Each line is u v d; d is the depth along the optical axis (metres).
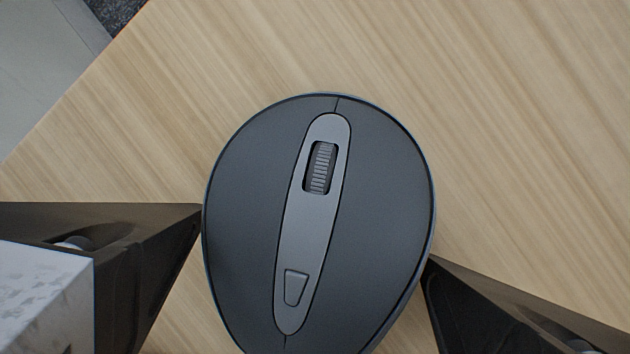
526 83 0.103
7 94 0.593
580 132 0.103
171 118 0.128
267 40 0.115
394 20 0.106
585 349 0.058
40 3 0.802
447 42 0.104
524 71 0.102
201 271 0.141
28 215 0.062
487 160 0.110
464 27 0.103
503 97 0.105
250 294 0.090
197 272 0.141
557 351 0.056
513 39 0.101
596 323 0.076
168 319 0.150
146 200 0.138
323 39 0.111
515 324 0.066
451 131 0.110
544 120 0.104
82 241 0.054
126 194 0.139
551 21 0.098
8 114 0.573
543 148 0.106
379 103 0.112
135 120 0.131
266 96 0.119
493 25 0.101
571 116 0.102
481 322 0.076
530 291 0.116
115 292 0.057
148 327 0.077
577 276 0.112
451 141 0.111
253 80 0.119
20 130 0.574
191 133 0.128
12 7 0.722
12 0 0.734
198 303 0.144
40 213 0.065
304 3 0.110
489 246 0.116
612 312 0.113
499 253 0.115
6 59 0.634
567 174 0.106
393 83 0.110
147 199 0.138
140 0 0.903
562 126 0.103
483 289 0.083
